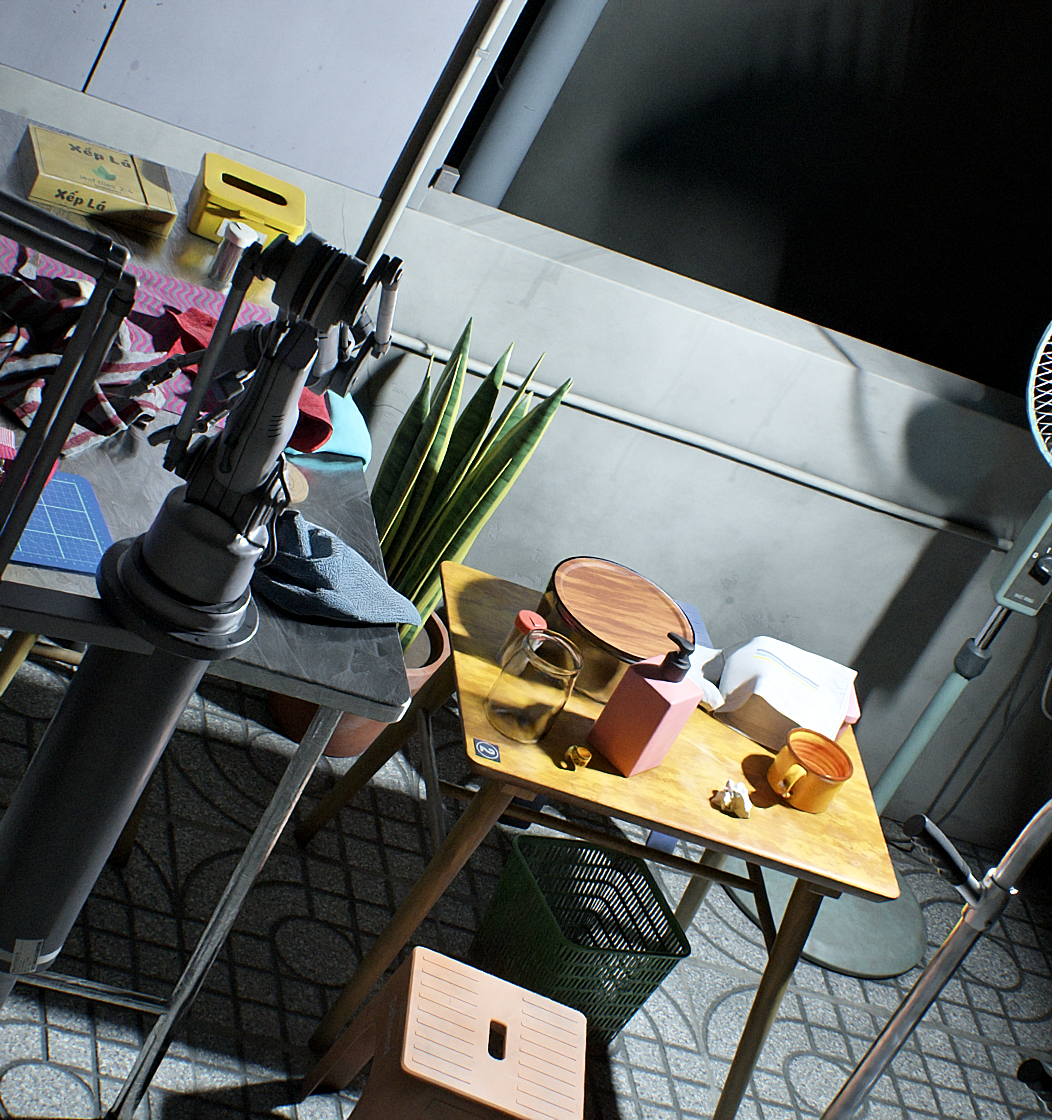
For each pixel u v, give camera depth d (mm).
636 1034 4666
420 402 4626
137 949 4314
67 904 3470
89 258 2979
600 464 4945
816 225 5828
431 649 4860
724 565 5090
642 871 4636
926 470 5043
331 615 3696
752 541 5072
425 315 4748
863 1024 4944
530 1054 4042
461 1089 3930
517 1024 4079
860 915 5097
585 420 4895
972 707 5333
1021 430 5026
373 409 4828
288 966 4429
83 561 3577
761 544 5078
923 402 4969
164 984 4284
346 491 3955
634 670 4170
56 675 4705
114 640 3267
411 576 4756
